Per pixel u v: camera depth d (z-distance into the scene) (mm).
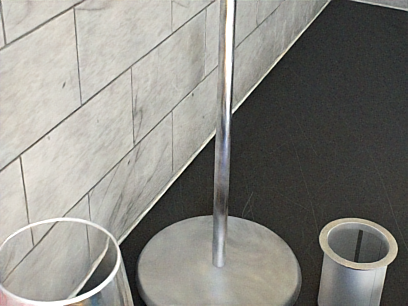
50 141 515
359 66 985
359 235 580
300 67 978
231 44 507
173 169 741
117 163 624
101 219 618
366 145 809
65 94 519
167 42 657
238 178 749
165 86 676
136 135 643
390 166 773
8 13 438
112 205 631
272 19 934
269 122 849
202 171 759
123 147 624
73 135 542
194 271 607
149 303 583
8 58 448
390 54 1021
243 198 720
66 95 520
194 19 702
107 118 586
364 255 588
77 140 550
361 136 826
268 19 919
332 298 561
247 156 786
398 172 764
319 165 773
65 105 522
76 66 524
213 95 799
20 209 500
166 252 628
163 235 649
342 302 556
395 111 878
